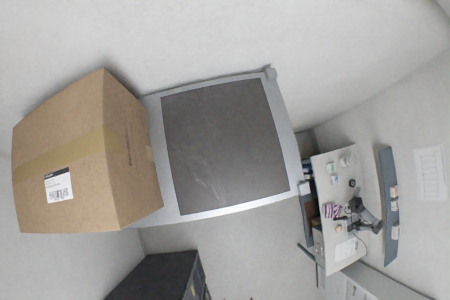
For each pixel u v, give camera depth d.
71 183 0.240
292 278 2.041
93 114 0.259
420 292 0.423
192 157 0.489
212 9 0.282
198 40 0.372
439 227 0.462
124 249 1.612
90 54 0.290
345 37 0.393
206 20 0.311
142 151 0.415
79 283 0.786
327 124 1.912
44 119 0.258
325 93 0.913
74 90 0.267
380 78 0.731
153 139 0.497
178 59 0.428
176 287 1.199
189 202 0.471
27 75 0.223
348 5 0.258
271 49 0.456
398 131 0.892
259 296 1.999
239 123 0.504
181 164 0.486
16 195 0.230
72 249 0.889
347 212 1.345
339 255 1.277
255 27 0.356
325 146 2.056
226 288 2.025
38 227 0.222
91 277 0.946
